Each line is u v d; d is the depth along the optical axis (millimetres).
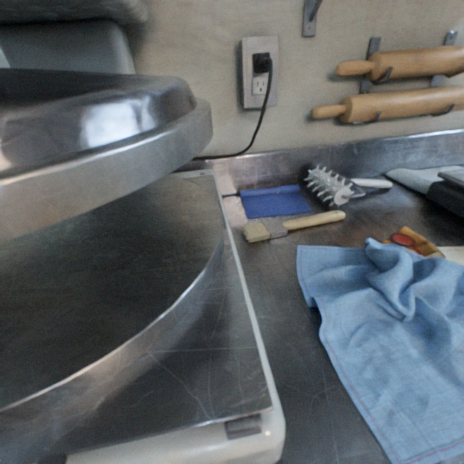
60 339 171
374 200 563
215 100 524
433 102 539
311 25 472
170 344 186
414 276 342
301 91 541
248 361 172
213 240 256
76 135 114
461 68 515
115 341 167
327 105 531
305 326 311
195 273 217
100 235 278
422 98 532
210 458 155
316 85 539
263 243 458
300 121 578
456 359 250
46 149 107
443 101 541
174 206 325
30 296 207
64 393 152
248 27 463
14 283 222
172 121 161
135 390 161
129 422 147
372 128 616
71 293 207
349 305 301
